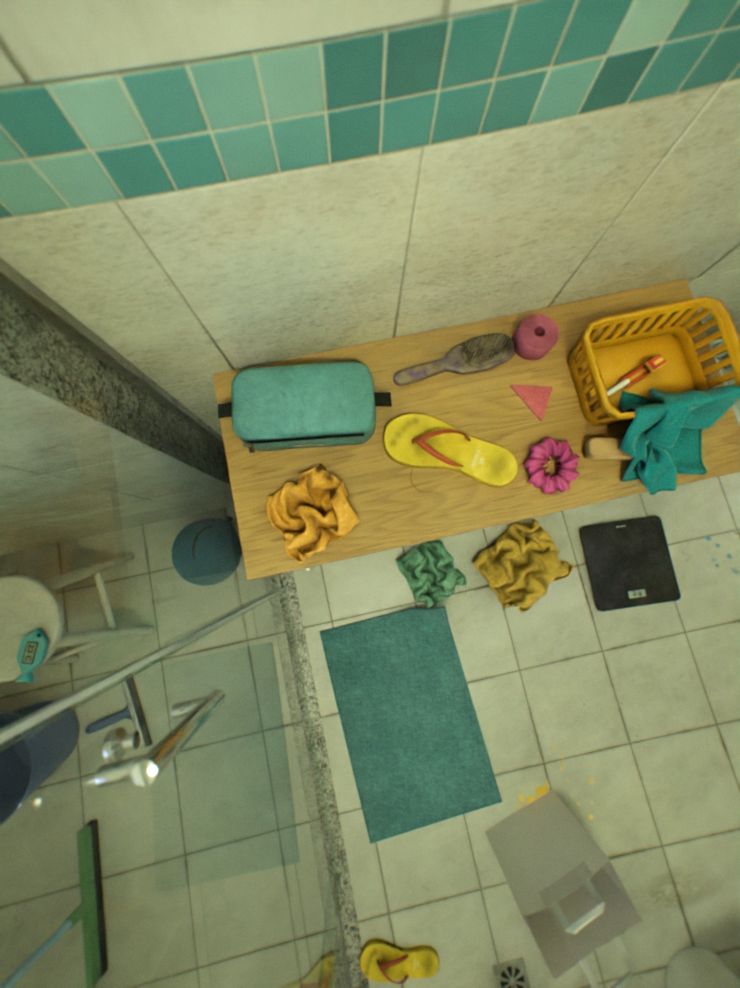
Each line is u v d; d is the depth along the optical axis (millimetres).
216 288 570
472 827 1425
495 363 791
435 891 1396
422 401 796
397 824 1419
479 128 425
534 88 399
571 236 627
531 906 1127
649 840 1425
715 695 1496
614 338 789
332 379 686
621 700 1490
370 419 686
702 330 771
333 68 346
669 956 1378
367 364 806
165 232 464
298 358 807
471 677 1497
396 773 1443
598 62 391
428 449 736
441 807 1428
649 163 524
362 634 1511
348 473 774
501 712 1480
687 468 768
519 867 1246
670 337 815
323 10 310
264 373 690
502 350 789
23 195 395
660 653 1515
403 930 1380
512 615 1531
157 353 693
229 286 571
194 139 376
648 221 634
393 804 1428
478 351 789
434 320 785
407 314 743
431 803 1430
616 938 1102
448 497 768
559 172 503
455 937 1378
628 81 415
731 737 1476
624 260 725
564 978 1366
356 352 809
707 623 1532
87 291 526
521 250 633
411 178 464
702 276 850
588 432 789
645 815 1436
